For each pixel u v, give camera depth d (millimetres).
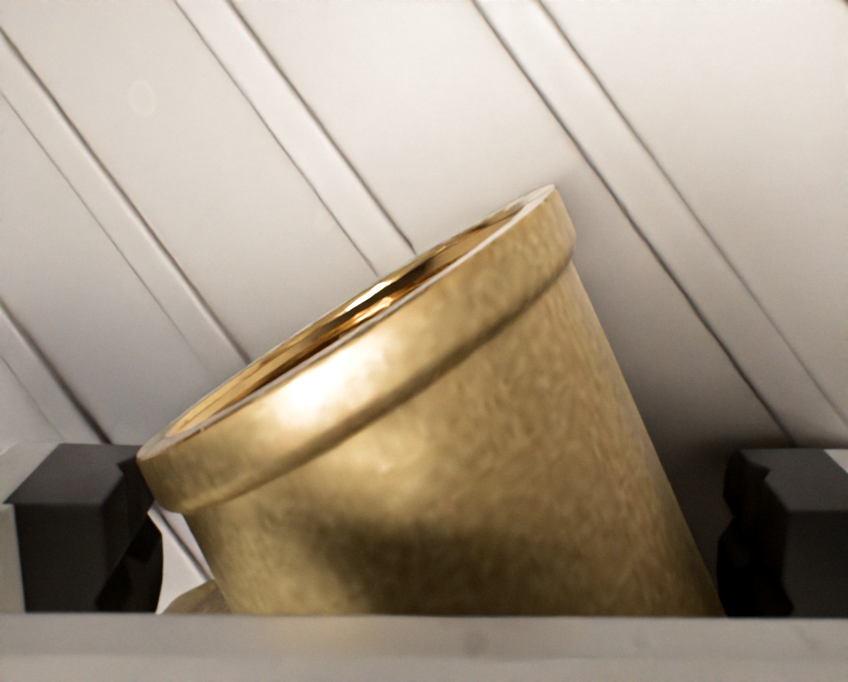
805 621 51
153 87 122
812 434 105
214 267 127
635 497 81
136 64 122
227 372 130
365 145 115
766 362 105
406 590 73
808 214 100
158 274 129
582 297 85
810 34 95
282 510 73
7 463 91
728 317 105
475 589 73
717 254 103
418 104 111
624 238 107
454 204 113
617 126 103
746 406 108
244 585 79
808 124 98
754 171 101
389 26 110
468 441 72
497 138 109
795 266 102
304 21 113
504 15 103
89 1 122
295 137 116
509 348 74
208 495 75
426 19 108
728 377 108
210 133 122
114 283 134
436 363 70
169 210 127
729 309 104
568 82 103
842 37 94
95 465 91
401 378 69
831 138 97
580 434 78
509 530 73
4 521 82
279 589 76
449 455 72
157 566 101
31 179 133
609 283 109
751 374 105
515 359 74
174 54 120
